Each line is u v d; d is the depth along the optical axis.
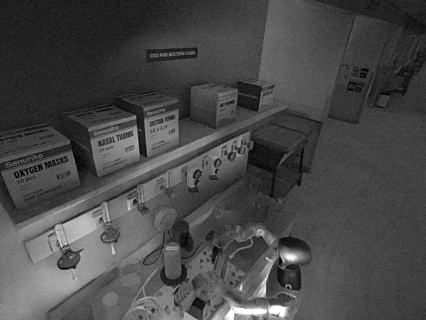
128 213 1.223
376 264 2.529
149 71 1.031
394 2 4.266
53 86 0.778
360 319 2.038
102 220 1.053
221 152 1.660
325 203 3.373
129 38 0.914
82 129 0.721
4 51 0.661
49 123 0.806
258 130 2.848
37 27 0.697
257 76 1.720
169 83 1.137
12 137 0.659
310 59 3.432
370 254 2.639
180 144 1.017
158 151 0.939
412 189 3.803
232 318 1.533
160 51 1.035
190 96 1.274
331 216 3.144
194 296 1.019
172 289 1.256
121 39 0.892
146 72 1.022
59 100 0.805
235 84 1.548
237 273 1.359
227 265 1.400
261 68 3.947
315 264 2.487
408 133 5.971
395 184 3.902
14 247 0.858
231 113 1.239
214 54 1.303
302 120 3.248
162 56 1.051
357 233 2.903
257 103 1.441
